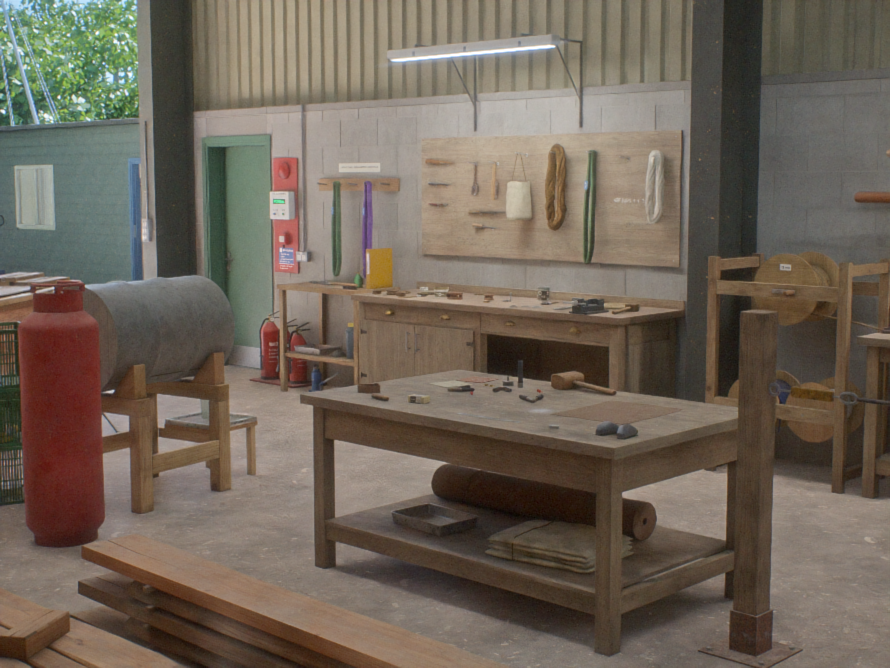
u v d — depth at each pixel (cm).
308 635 391.1
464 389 596.3
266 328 1147.8
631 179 891.3
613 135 898.5
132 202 1917.6
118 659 411.8
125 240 1940.9
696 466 521.4
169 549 478.9
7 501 716.0
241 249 1226.9
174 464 713.3
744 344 477.4
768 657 483.8
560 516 579.3
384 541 568.9
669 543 555.6
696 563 532.8
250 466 786.7
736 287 773.0
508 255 973.6
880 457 727.0
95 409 634.8
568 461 493.7
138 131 1893.7
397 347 964.5
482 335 910.6
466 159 994.7
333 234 1095.0
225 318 745.9
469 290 1002.5
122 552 475.2
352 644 380.6
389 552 567.2
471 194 991.3
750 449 479.3
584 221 911.9
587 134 913.8
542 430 504.5
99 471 640.1
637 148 885.7
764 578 485.8
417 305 943.5
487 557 535.4
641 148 883.5
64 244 2062.3
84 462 630.5
